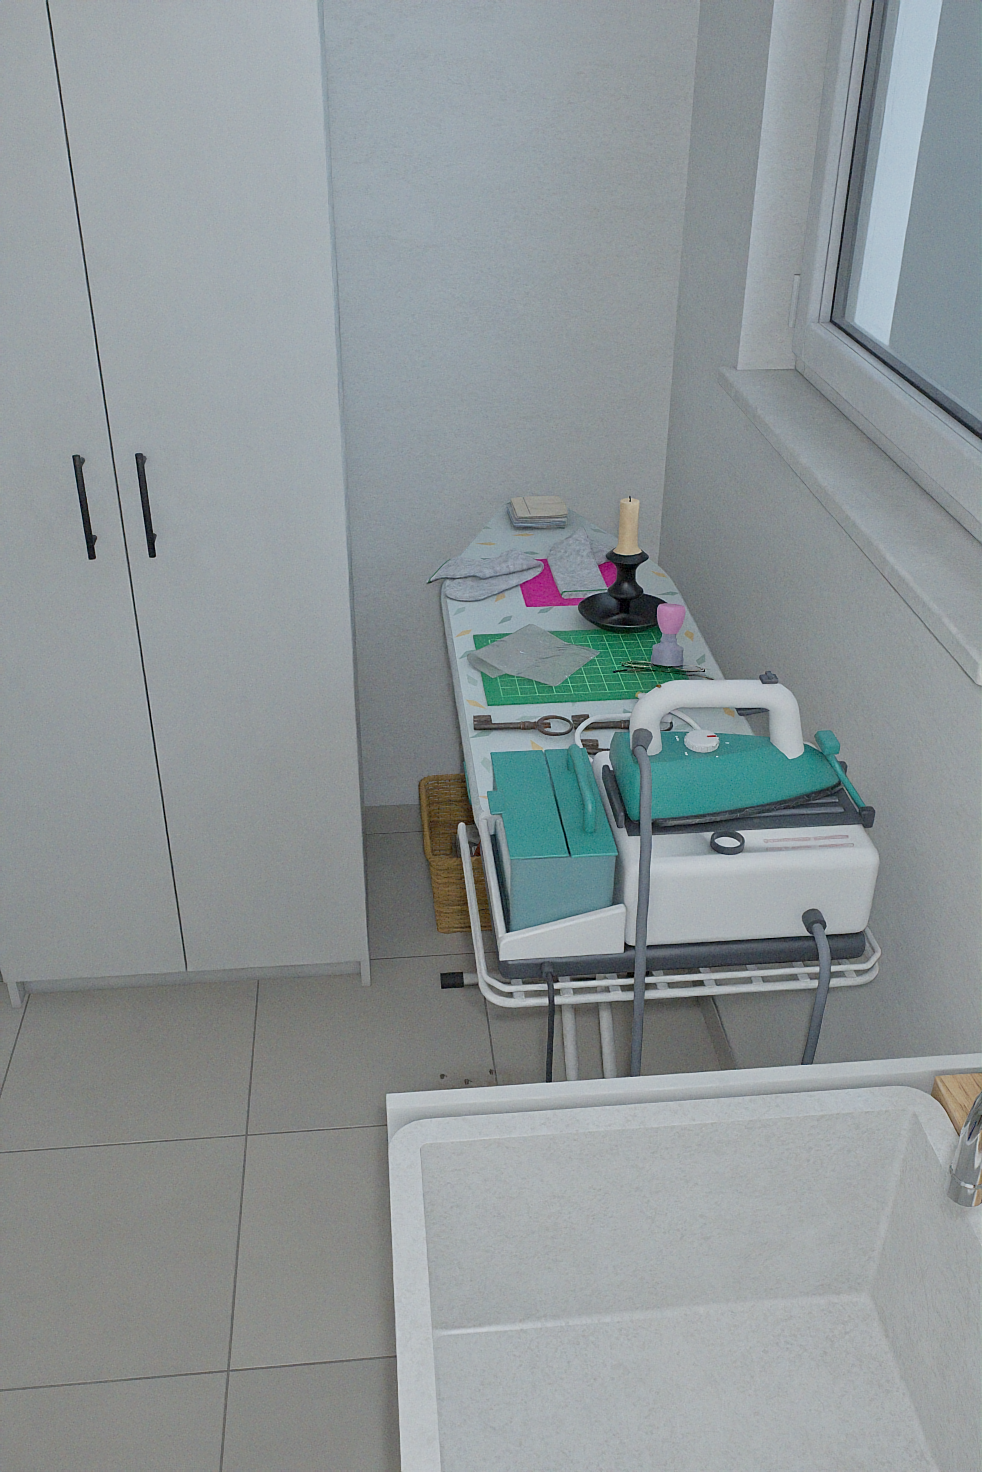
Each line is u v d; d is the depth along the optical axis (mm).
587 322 2570
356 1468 1829
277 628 2228
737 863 1364
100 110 1809
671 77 2365
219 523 2125
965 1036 1436
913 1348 1237
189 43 1779
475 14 2284
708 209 2316
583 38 2319
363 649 2881
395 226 2446
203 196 1877
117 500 2089
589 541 2349
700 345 2412
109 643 2212
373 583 2805
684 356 2534
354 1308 2043
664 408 2673
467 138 2383
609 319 2572
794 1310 1331
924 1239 1204
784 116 1995
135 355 1979
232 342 1983
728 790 1402
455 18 2284
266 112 1830
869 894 1397
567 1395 1252
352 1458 1841
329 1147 2314
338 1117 2373
